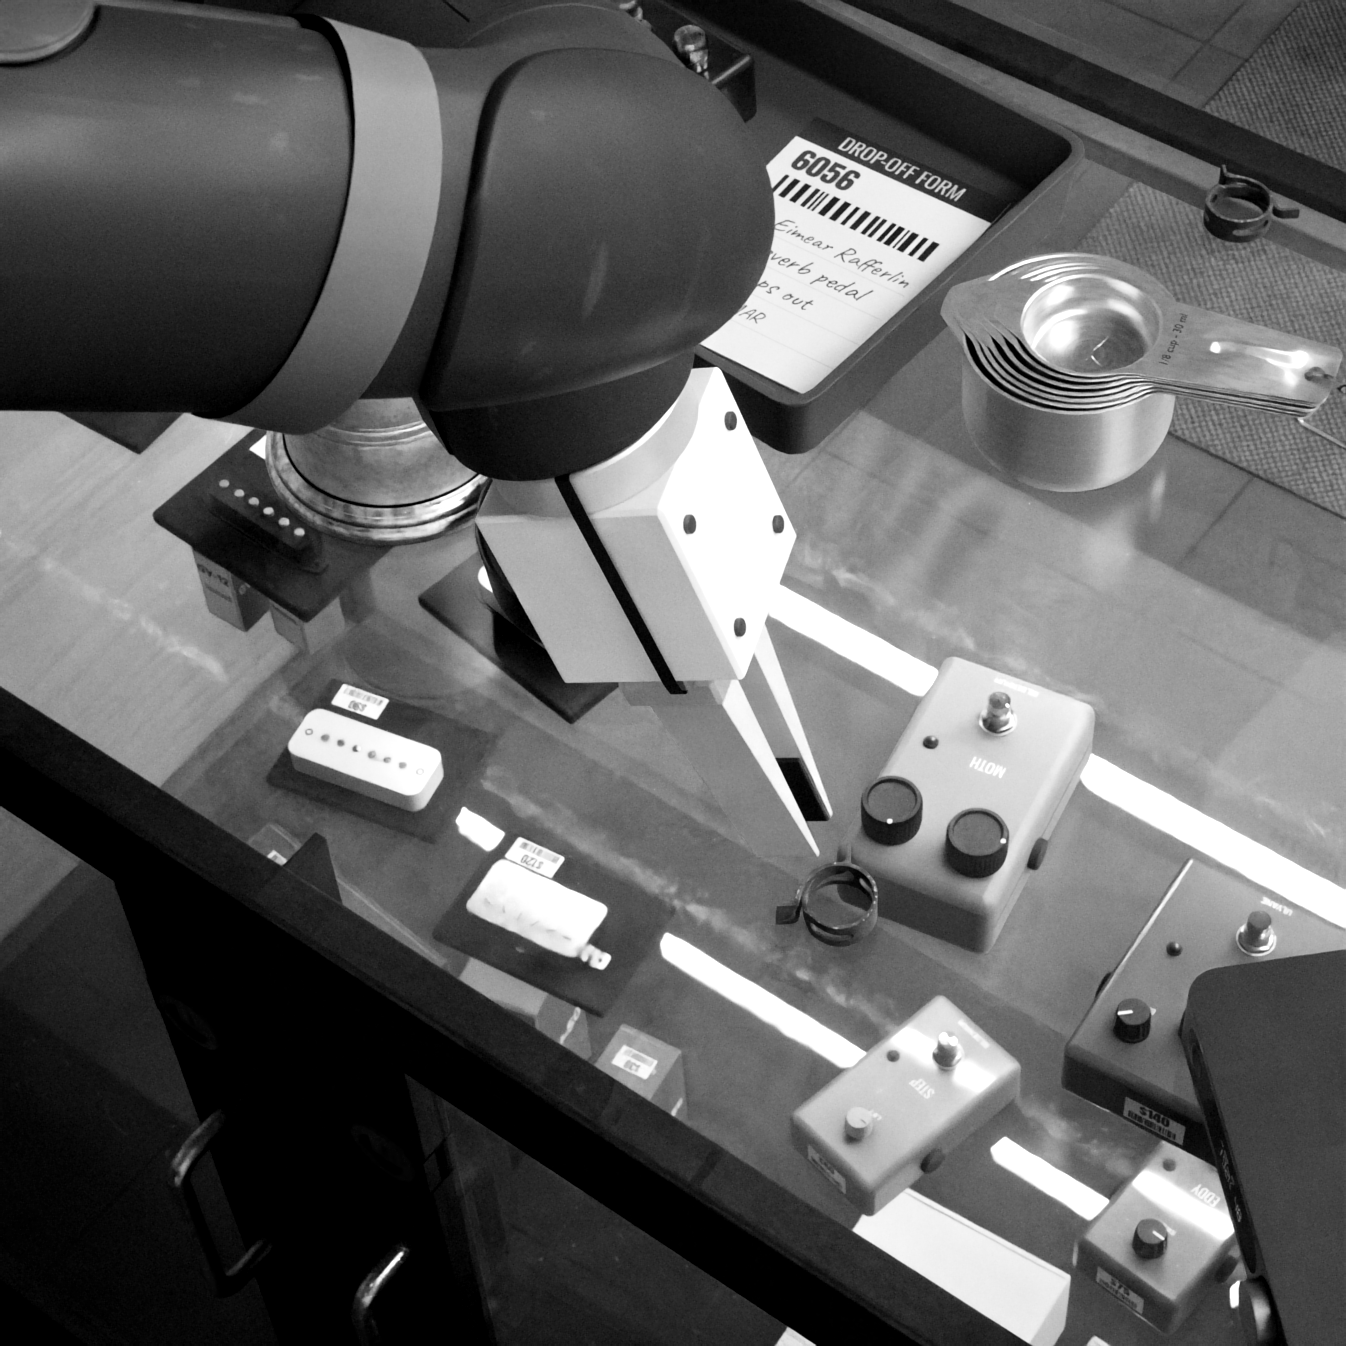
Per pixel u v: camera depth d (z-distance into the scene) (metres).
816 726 2.290
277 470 1.186
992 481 2.433
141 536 1.936
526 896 1.617
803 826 1.004
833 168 1.284
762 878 2.012
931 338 1.220
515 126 0.644
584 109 0.659
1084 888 2.188
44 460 1.815
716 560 0.901
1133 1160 1.869
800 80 1.321
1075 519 2.404
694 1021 1.946
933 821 1.329
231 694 2.117
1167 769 2.250
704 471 0.894
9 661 1.882
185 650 2.041
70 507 1.859
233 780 2.083
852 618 2.353
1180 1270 1.462
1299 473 2.419
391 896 2.018
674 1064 1.813
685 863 2.023
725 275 0.698
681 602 0.897
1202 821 2.219
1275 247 2.577
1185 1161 1.498
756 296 1.239
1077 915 2.174
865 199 1.271
